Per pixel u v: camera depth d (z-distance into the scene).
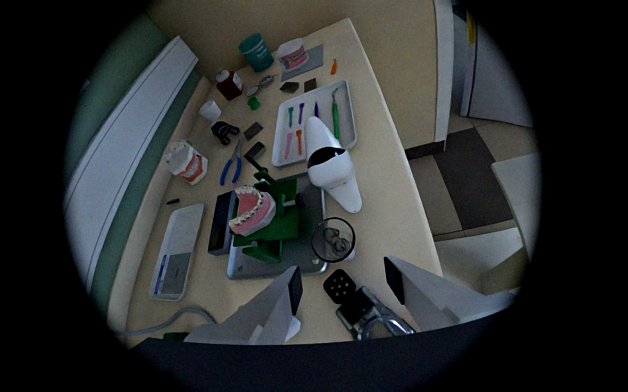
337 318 0.243
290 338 0.252
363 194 0.311
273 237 0.278
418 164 1.245
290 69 0.597
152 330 0.326
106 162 0.399
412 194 0.280
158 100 0.553
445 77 0.821
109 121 0.417
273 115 0.525
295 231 0.269
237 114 0.613
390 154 0.326
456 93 1.370
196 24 0.666
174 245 0.435
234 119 0.605
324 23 0.679
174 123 0.661
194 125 0.717
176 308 0.352
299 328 0.249
